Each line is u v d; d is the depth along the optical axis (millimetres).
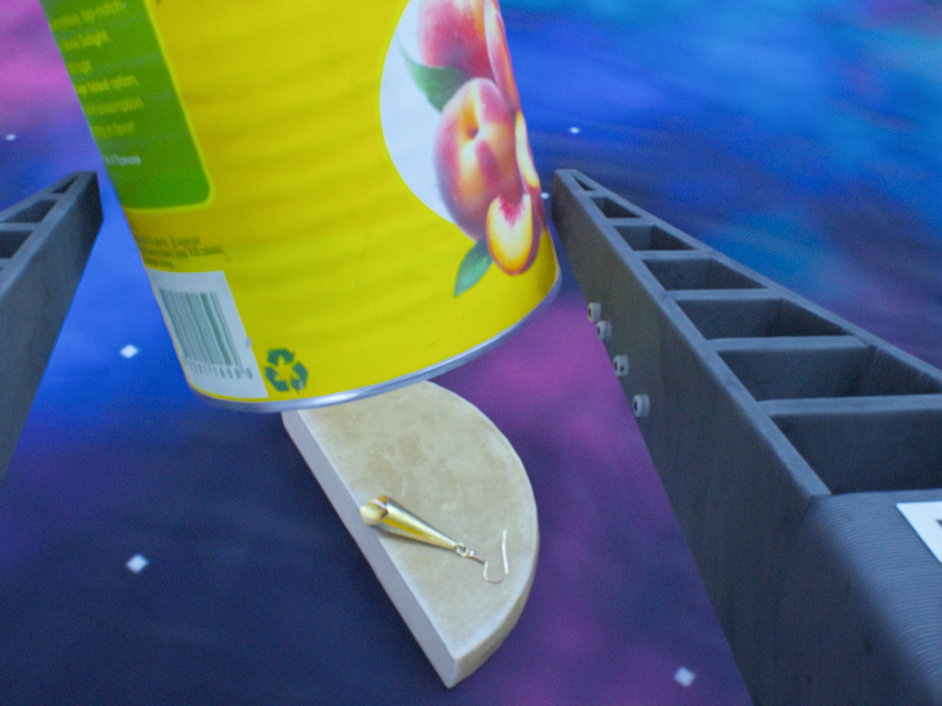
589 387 457
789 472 90
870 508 85
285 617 377
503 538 370
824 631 84
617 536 407
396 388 163
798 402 103
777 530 93
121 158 159
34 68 589
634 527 411
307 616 378
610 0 672
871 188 559
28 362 131
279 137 147
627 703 363
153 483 412
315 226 152
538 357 467
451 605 355
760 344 115
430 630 355
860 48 650
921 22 675
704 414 110
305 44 143
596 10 663
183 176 152
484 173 163
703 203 543
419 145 154
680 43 643
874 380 117
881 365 115
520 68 616
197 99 146
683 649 378
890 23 672
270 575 388
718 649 378
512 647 374
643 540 407
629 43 640
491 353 467
